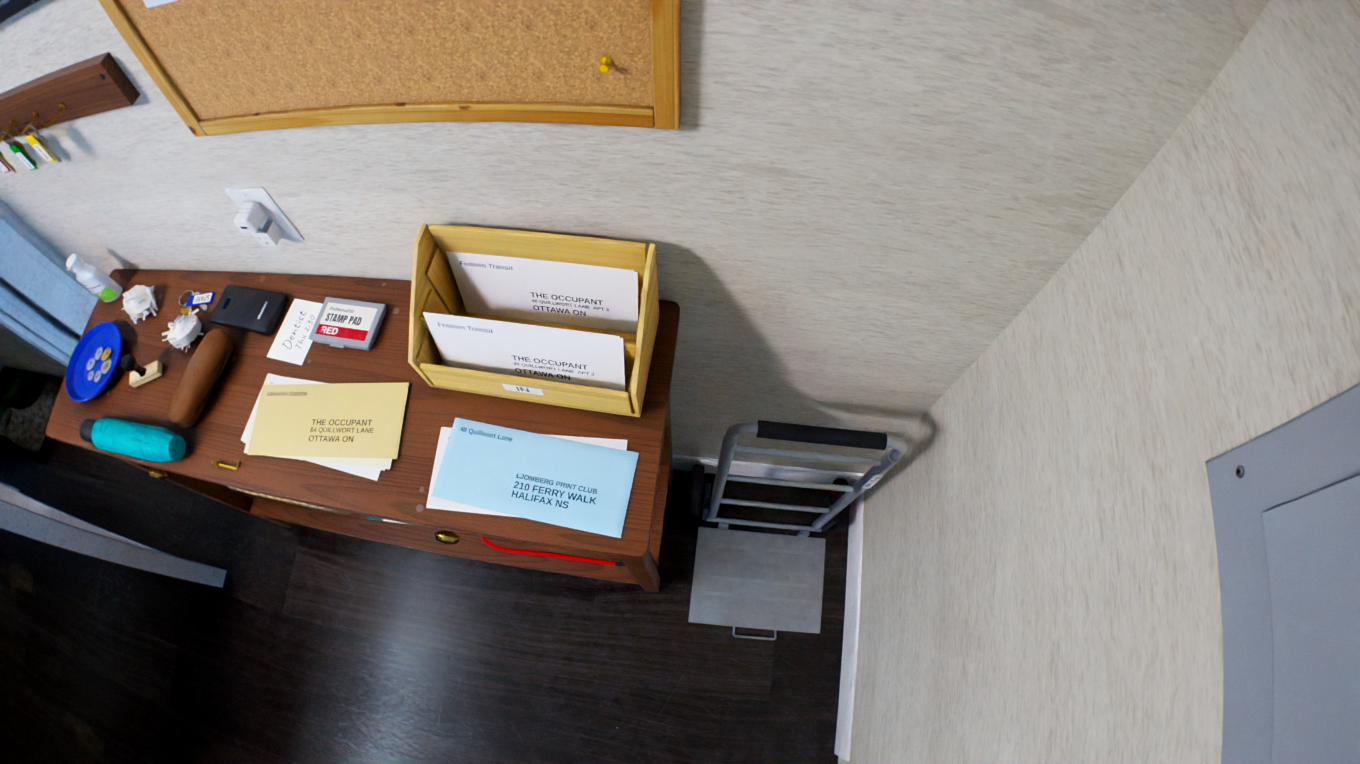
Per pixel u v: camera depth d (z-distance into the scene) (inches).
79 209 26.72
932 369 35.97
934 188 22.05
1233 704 11.65
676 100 18.98
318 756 48.45
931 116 18.85
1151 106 16.11
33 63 15.79
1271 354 12.60
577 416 29.51
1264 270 12.88
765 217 25.16
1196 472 15.44
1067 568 22.11
